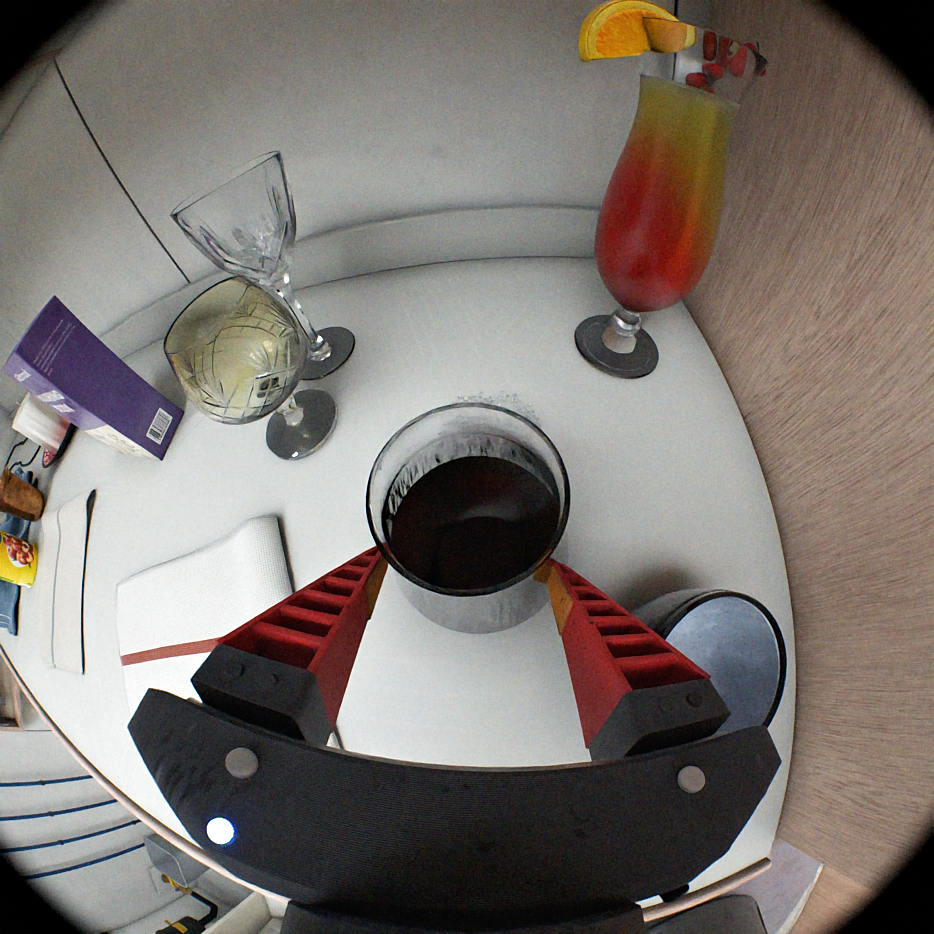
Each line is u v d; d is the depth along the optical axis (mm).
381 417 242
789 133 67
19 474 271
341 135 189
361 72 135
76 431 323
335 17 81
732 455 199
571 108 166
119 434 205
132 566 212
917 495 58
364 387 256
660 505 192
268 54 97
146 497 241
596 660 76
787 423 162
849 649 89
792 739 105
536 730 147
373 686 166
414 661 171
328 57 116
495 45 118
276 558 193
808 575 138
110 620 191
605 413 223
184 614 186
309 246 285
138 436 224
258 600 177
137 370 342
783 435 167
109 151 106
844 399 108
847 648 91
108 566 215
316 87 140
